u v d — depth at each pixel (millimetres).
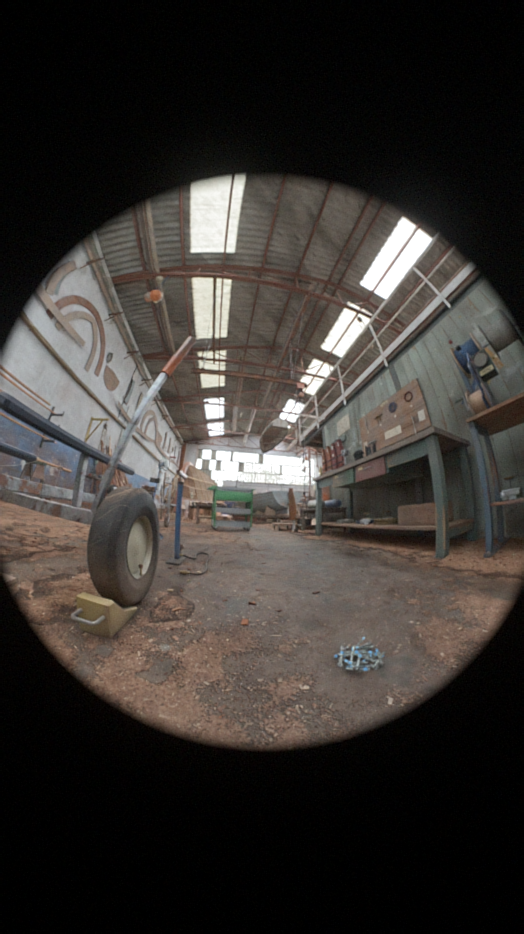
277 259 3543
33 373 1718
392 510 2043
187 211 1888
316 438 5071
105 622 260
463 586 424
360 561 1109
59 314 1775
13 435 1529
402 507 1363
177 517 1111
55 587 336
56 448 2633
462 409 1177
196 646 316
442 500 882
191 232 2409
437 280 2828
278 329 6095
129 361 5118
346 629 391
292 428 14585
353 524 2018
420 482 1673
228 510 3297
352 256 3291
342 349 6809
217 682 214
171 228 2180
